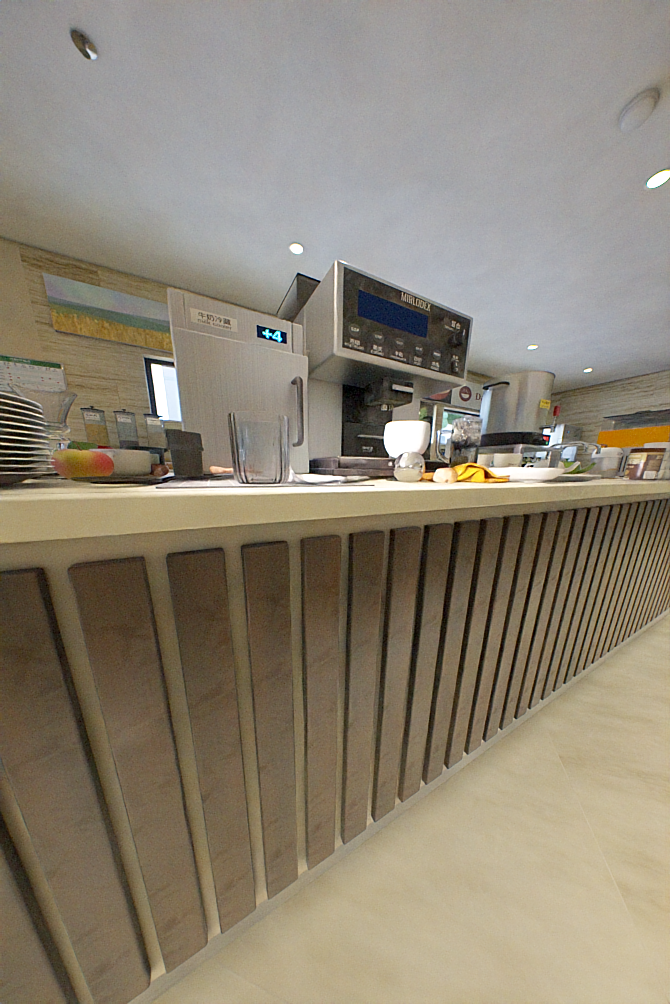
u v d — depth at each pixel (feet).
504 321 8.768
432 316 1.897
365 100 3.583
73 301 6.494
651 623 4.178
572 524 1.911
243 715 1.023
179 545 0.790
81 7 2.893
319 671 1.093
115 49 3.181
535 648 2.063
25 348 6.370
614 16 2.892
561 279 6.826
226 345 1.476
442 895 1.499
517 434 3.653
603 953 1.326
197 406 1.476
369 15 2.913
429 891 1.513
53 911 0.854
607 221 5.239
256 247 5.998
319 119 3.785
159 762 0.862
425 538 1.250
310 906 1.454
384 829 1.771
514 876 1.574
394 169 4.398
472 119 3.757
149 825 0.894
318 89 3.487
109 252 6.210
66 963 0.913
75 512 0.616
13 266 6.022
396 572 1.174
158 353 7.522
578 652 2.561
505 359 11.712
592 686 2.993
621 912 1.452
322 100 3.590
